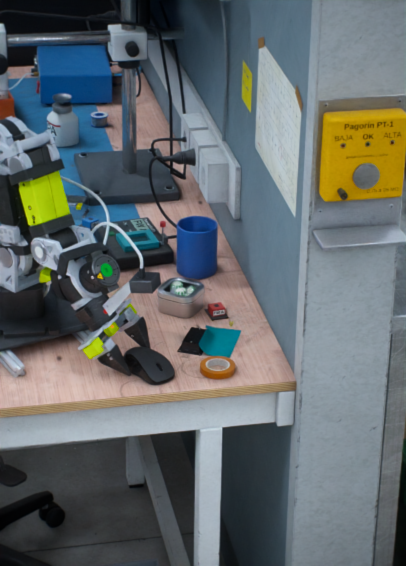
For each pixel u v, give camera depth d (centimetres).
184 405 256.7
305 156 240.2
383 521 280.1
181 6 338.6
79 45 394.0
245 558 314.7
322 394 256.9
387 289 250.1
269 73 260.6
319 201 240.0
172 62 348.7
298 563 272.3
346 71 231.0
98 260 251.2
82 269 253.0
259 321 276.7
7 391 252.9
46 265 255.8
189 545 344.0
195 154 306.5
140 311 279.4
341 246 236.9
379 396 259.5
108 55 409.6
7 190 257.8
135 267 294.7
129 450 358.7
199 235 287.3
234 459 318.3
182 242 289.2
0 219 261.8
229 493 326.7
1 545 324.2
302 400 256.6
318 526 269.5
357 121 230.9
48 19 401.8
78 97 375.7
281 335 267.2
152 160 306.3
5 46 312.7
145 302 282.6
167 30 320.4
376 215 243.3
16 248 261.2
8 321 267.6
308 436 260.2
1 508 337.0
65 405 250.2
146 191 324.1
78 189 329.5
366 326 252.6
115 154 342.8
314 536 270.3
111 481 366.4
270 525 288.3
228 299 284.3
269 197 268.2
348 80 231.8
